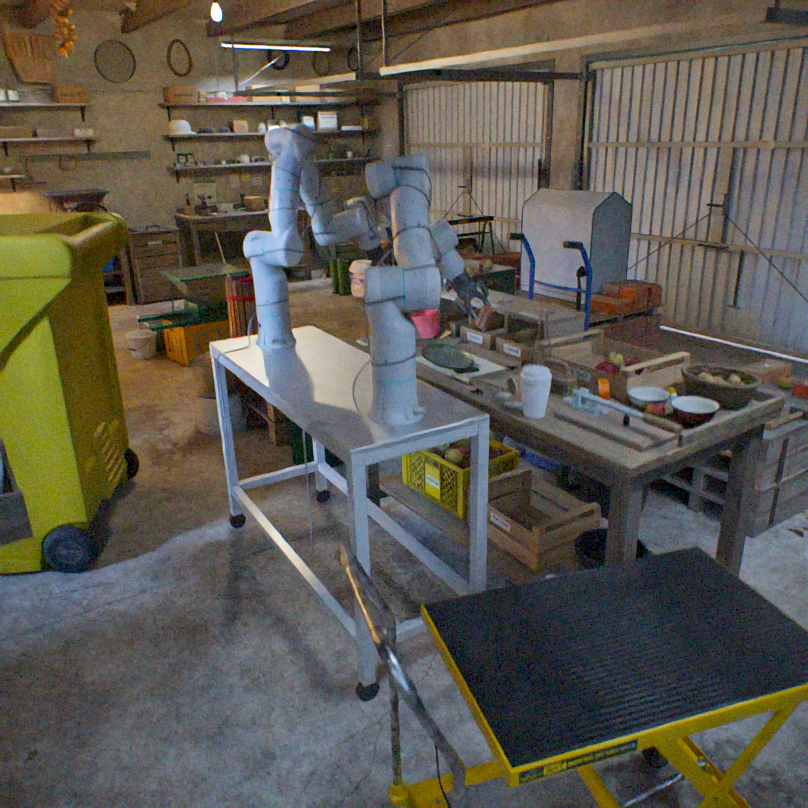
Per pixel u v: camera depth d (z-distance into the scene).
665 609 1.506
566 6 6.029
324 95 7.737
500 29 6.710
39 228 2.557
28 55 6.471
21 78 6.583
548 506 2.806
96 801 1.839
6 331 2.460
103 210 7.375
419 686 2.190
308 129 2.554
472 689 1.304
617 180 6.066
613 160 6.034
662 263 5.883
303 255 8.265
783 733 1.986
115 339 6.079
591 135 6.192
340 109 8.497
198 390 4.037
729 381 2.124
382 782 1.871
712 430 1.924
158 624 2.502
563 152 6.407
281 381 2.355
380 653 1.076
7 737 2.045
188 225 7.543
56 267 2.393
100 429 3.030
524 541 2.488
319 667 2.280
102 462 2.969
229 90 7.709
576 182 6.292
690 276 5.685
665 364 2.385
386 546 2.935
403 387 1.962
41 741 2.028
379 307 1.882
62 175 7.076
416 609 2.543
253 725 2.063
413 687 1.111
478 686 1.311
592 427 1.971
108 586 2.723
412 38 7.817
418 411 1.987
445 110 7.705
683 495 3.272
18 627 2.507
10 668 2.313
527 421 2.061
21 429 2.607
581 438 1.939
